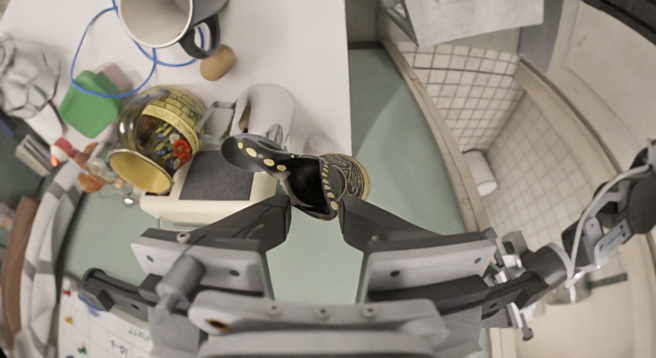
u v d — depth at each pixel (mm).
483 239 59
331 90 297
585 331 416
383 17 756
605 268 452
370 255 54
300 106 320
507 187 1373
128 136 155
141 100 165
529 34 654
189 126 242
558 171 863
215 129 346
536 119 1003
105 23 135
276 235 101
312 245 359
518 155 1227
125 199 323
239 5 177
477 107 1206
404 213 382
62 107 159
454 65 953
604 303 381
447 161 428
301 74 270
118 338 206
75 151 246
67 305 211
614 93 318
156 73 229
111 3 117
